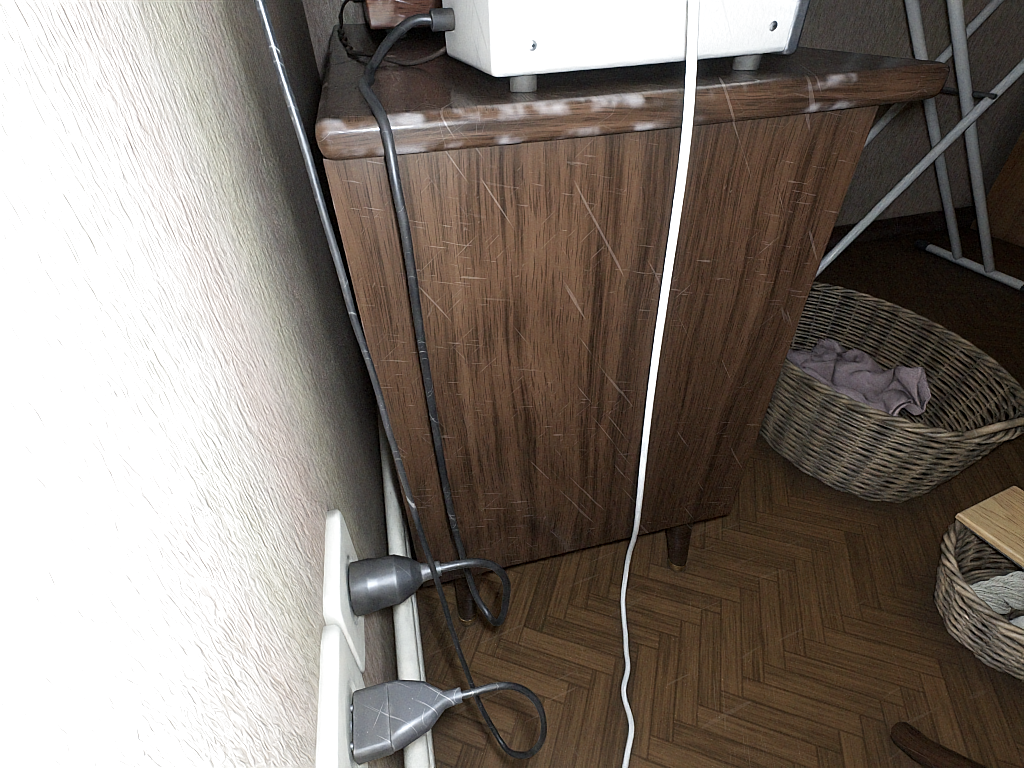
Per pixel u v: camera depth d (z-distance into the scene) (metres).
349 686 0.304
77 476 0.114
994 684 0.626
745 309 0.452
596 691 0.627
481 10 0.306
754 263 0.425
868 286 1.404
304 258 0.458
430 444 0.455
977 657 0.643
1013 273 1.430
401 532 0.615
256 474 0.229
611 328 0.428
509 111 0.300
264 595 0.213
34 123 0.123
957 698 0.614
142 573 0.131
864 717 0.600
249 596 0.197
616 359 0.450
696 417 0.521
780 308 0.461
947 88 1.118
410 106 0.304
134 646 0.124
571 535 0.588
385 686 0.302
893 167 1.524
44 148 0.124
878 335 0.962
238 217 0.275
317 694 0.264
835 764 0.566
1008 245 1.570
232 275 0.246
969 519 0.651
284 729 0.210
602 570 0.754
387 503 0.650
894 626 0.681
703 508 0.622
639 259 0.396
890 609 0.699
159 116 0.196
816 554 0.766
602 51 0.321
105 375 0.131
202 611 0.159
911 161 1.527
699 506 0.617
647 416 0.457
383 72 0.428
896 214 1.628
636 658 0.656
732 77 0.345
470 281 0.372
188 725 0.141
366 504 0.575
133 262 0.155
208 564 0.168
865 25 1.268
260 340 0.273
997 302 1.314
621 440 0.514
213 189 0.242
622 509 0.583
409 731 0.284
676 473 0.568
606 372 0.456
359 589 0.342
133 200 0.163
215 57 0.291
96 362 0.128
